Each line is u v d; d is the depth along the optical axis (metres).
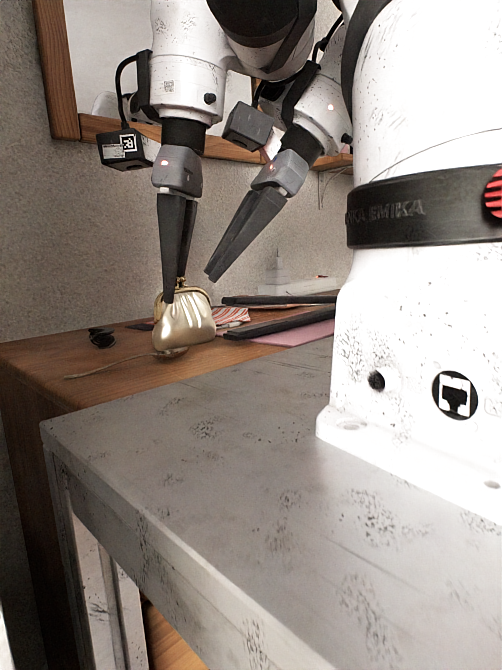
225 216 0.980
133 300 0.843
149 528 0.181
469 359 0.185
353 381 0.249
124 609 0.311
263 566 0.148
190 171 0.474
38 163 0.701
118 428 0.274
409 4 0.200
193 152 0.483
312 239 1.203
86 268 0.773
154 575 0.192
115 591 0.310
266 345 0.533
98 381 0.422
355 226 0.245
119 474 0.216
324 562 0.148
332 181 1.238
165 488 0.201
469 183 0.196
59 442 0.263
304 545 0.157
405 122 0.209
